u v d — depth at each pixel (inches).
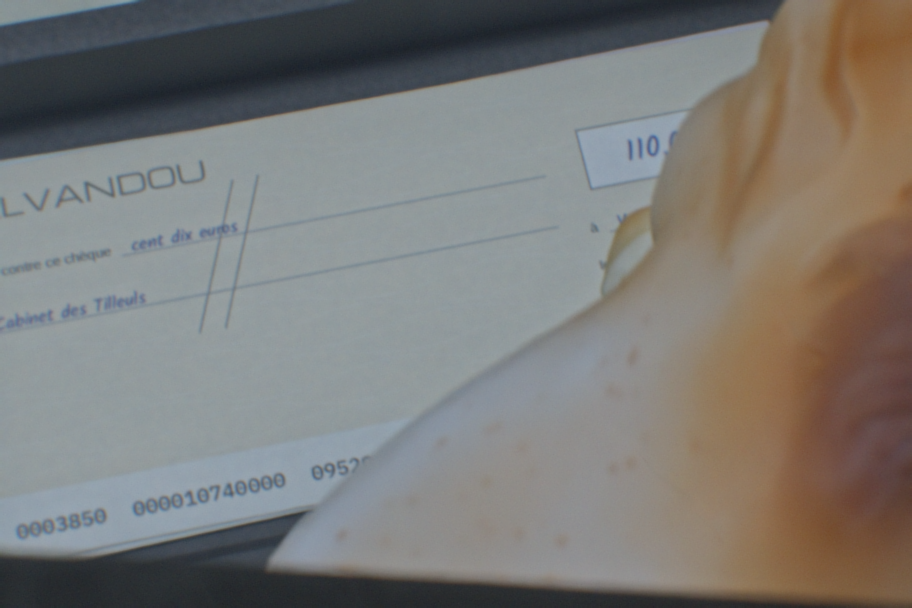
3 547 18.80
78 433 19.14
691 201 7.21
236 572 3.19
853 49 6.73
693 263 6.80
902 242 6.13
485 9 20.15
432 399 19.34
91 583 3.15
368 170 20.01
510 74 20.36
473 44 20.45
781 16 7.47
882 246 6.16
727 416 6.47
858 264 6.20
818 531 6.35
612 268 10.90
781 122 6.79
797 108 6.77
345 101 20.34
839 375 6.24
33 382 19.27
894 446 6.23
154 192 19.87
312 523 7.08
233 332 19.48
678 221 7.18
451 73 20.47
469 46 20.45
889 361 6.17
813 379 6.31
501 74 20.36
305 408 19.28
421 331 19.54
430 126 20.17
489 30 20.39
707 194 7.12
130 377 19.32
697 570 6.41
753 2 20.75
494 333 19.55
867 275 6.19
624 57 20.45
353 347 19.47
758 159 6.87
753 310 6.45
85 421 19.18
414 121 20.18
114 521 18.91
